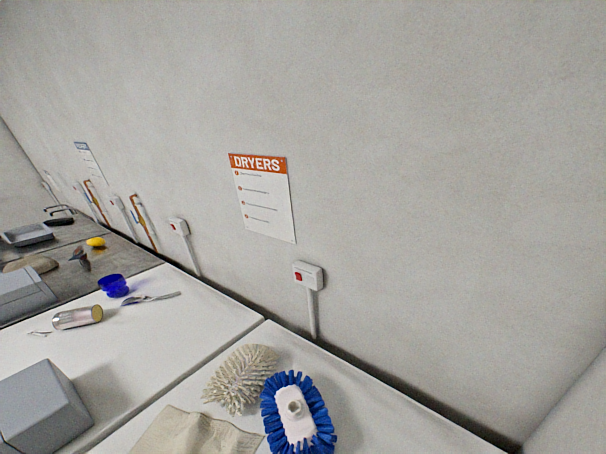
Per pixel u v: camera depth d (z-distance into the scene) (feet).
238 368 2.360
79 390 2.395
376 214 1.845
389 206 1.755
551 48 1.026
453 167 1.415
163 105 2.756
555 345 1.550
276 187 2.308
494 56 1.126
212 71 2.119
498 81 1.154
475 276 1.632
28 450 1.808
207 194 3.091
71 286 3.916
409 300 2.039
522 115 1.159
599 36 0.947
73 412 1.962
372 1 1.286
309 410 1.964
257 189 2.477
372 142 1.615
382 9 1.277
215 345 2.771
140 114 3.129
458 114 1.291
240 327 2.989
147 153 3.515
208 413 2.146
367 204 1.850
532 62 1.071
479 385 2.031
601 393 1.254
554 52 1.026
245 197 2.651
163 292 3.665
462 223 1.527
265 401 2.062
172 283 3.855
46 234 5.468
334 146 1.785
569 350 1.518
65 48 3.450
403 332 2.247
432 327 2.031
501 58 1.116
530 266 1.424
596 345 1.424
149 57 2.512
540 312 1.509
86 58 3.248
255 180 2.432
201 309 3.302
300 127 1.874
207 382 2.289
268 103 1.940
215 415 2.129
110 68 3.029
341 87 1.566
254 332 2.911
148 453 1.915
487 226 1.455
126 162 4.098
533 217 1.311
